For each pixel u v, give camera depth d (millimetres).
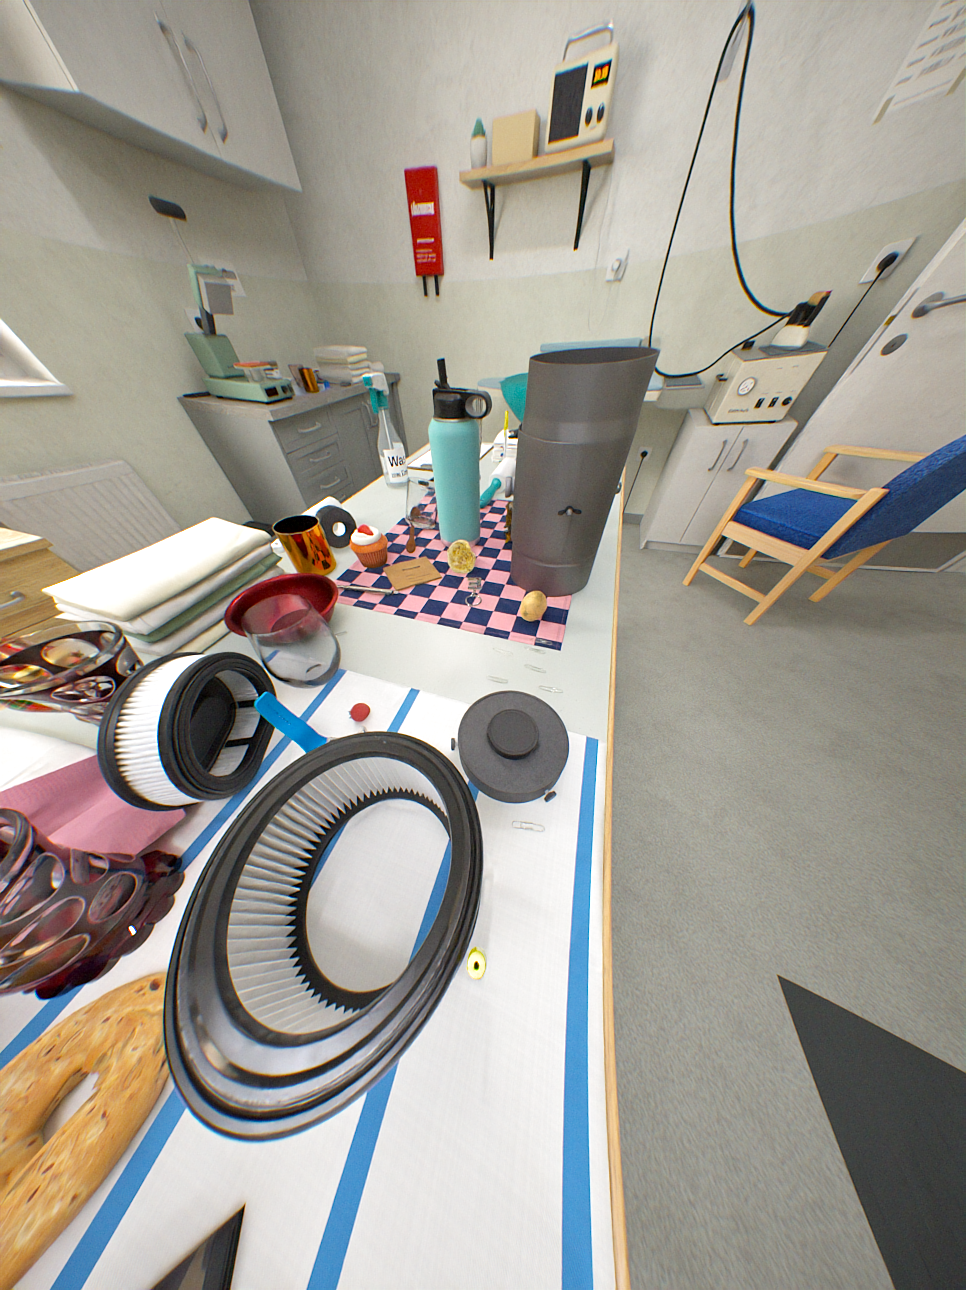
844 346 1804
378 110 1794
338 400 1964
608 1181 203
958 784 1217
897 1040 845
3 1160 214
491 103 1675
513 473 897
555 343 2016
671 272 1779
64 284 1422
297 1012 215
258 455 1791
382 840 308
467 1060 225
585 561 522
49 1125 229
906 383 1571
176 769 265
